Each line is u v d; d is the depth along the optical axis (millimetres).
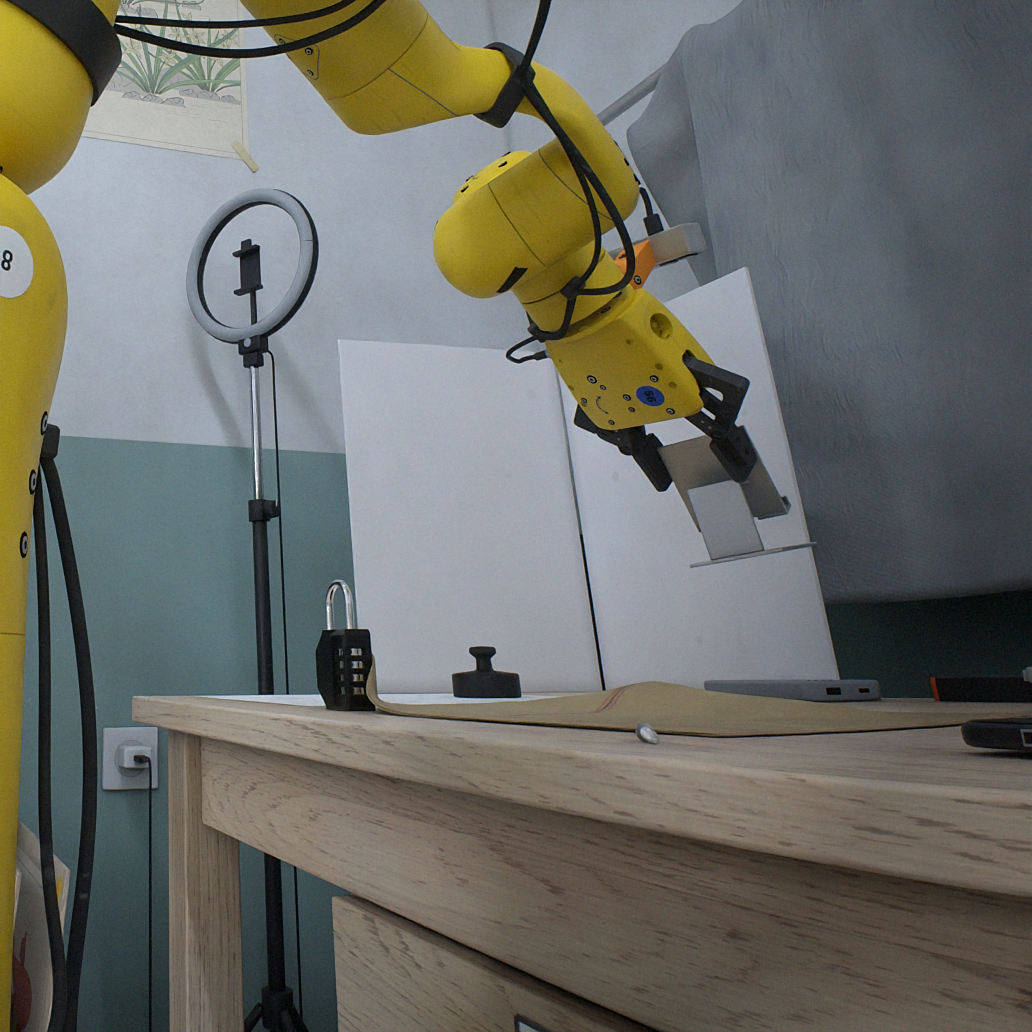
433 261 1858
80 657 329
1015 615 1027
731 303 992
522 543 1154
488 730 476
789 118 1128
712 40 1243
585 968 415
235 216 1596
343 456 1662
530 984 445
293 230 1791
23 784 1351
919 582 939
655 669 1042
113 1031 1280
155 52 1838
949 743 363
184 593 1505
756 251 1143
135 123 1772
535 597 1134
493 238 659
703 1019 354
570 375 782
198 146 1794
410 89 593
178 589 1505
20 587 295
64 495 1504
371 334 1763
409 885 552
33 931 1035
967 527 908
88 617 1452
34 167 370
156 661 1459
